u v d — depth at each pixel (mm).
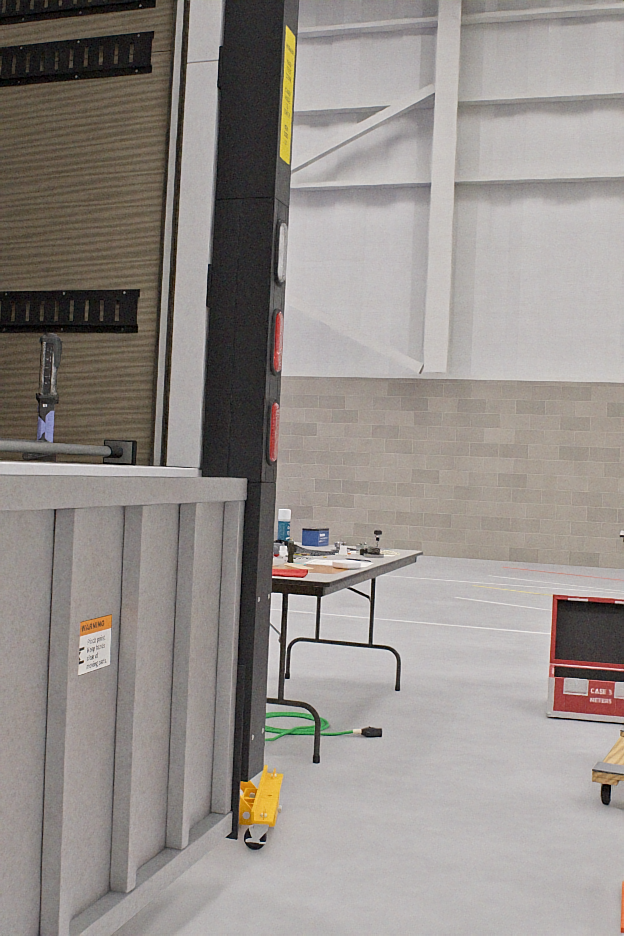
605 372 13824
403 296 14683
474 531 14211
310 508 14933
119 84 3010
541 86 14143
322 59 15166
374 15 14936
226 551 2747
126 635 2205
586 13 13899
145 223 2974
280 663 4067
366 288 14897
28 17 3107
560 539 13857
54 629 1937
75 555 1935
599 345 13851
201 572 2626
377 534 5170
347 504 14767
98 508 2102
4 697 1804
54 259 3063
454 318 14456
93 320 3003
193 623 2478
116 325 2991
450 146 14036
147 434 2959
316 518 14903
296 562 4573
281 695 4064
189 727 2480
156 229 2963
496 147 14363
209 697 2710
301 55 15220
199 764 2663
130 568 2205
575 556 13793
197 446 2840
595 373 13860
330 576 4046
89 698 2097
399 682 5418
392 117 14507
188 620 2469
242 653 2784
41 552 1903
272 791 3327
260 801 3220
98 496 2000
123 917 2168
